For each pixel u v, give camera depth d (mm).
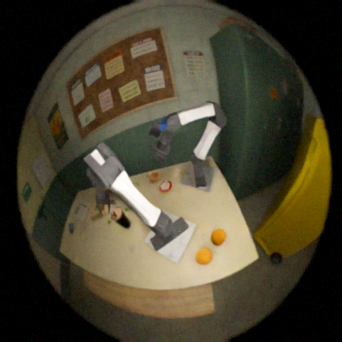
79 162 1085
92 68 453
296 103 352
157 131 467
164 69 672
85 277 401
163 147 537
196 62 642
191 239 436
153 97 832
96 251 411
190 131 1103
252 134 677
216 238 354
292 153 875
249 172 948
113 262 374
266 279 380
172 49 545
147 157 1233
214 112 434
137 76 675
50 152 789
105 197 516
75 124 754
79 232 504
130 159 1215
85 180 1291
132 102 825
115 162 287
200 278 294
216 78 745
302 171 231
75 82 450
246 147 752
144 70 648
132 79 683
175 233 445
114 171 283
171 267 354
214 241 357
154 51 534
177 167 822
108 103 766
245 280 526
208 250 332
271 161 902
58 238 704
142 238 476
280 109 494
